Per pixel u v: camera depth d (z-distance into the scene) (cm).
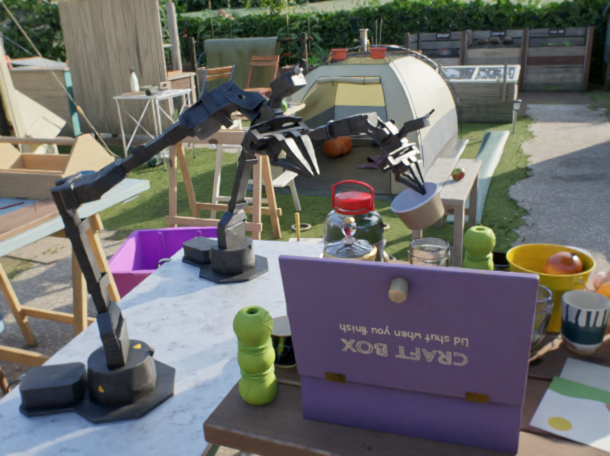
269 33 1193.3
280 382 103.2
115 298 224.5
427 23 1073.9
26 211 192.7
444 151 548.8
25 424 111.5
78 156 210.8
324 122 630.7
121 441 105.6
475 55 972.2
